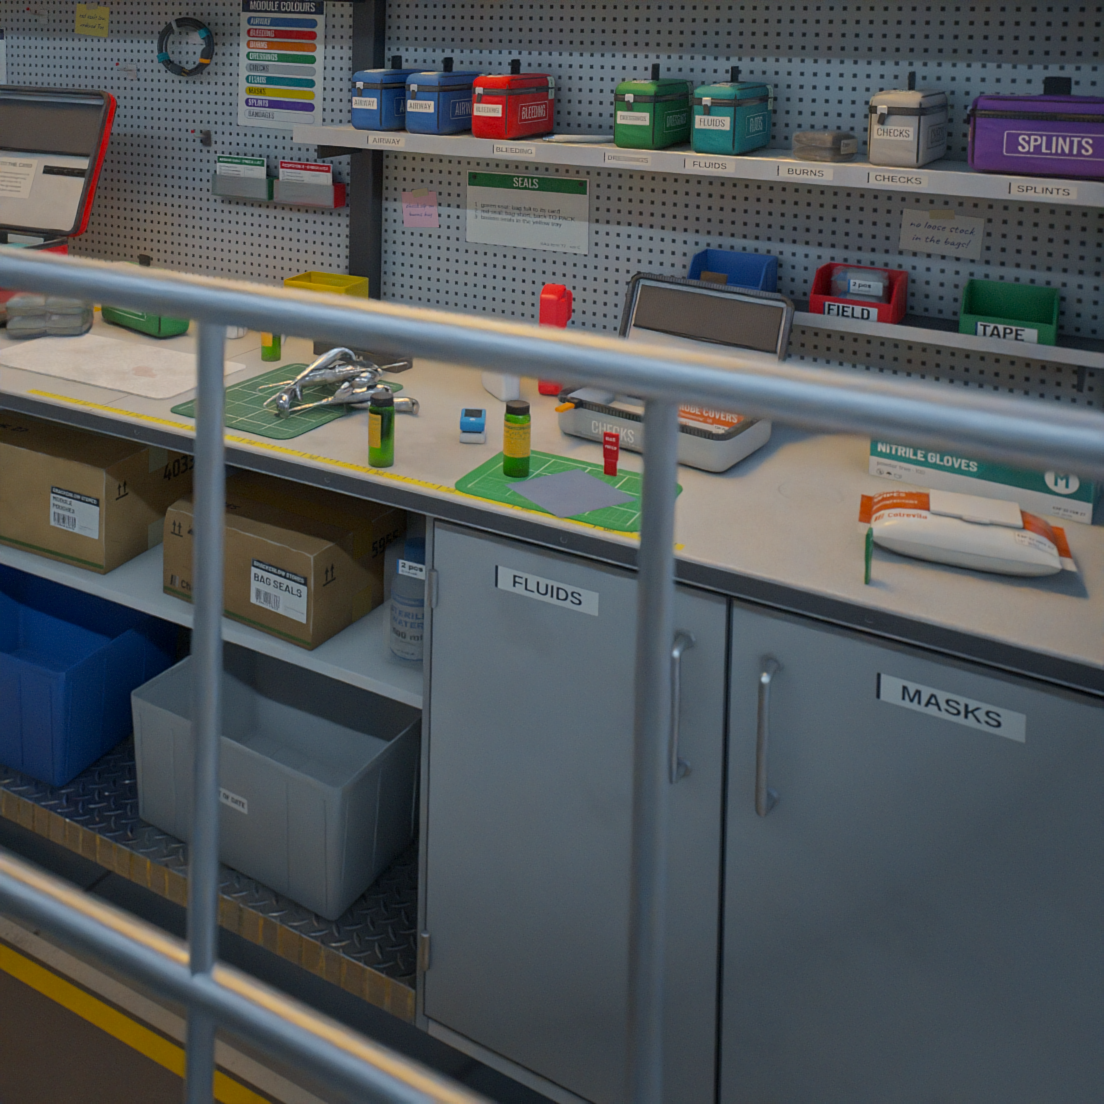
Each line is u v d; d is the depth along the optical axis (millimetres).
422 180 2293
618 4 2070
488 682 1471
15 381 1871
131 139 2669
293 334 223
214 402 235
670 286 1779
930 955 1232
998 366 1806
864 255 1892
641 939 196
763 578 1254
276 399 1707
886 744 1238
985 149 1628
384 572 1881
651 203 2063
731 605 1309
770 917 1312
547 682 1430
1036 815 1173
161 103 2618
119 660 2053
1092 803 1148
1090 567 1294
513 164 2193
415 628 1692
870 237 1885
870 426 172
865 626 1205
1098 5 1711
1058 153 1593
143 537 2049
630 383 189
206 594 238
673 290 1771
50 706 1948
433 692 1512
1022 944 1188
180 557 1884
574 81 2121
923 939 1234
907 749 1228
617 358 191
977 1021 1214
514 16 2172
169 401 1781
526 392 1847
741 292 1700
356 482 1509
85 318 2132
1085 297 1743
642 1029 197
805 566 1276
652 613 191
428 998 1545
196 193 2583
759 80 1956
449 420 1713
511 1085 1561
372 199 2312
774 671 1274
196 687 240
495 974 1492
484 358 202
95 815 1904
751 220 1978
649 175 2062
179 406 1750
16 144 2509
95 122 2432
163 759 1847
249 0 2474
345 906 1706
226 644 2056
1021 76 1765
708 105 1782
